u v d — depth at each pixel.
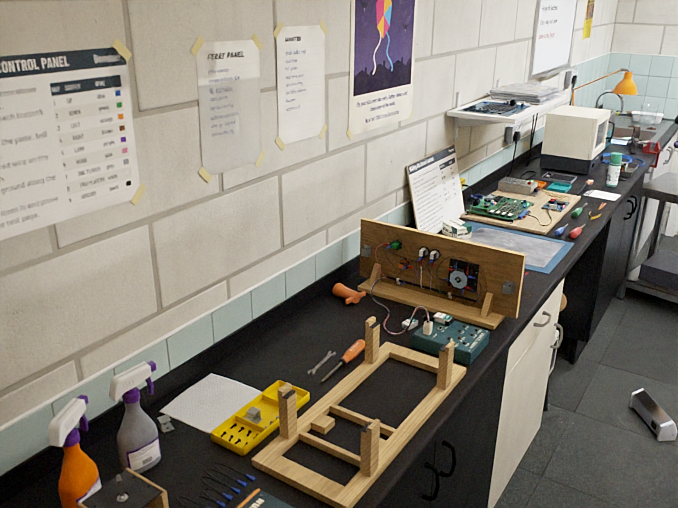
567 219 2.659
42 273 1.164
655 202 4.465
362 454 1.223
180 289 1.478
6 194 1.069
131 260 1.336
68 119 1.135
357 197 2.075
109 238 1.275
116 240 1.291
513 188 2.949
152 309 1.418
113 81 1.196
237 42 1.449
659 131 4.291
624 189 3.058
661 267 3.815
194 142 1.411
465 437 1.677
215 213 1.521
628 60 4.748
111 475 1.260
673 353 3.385
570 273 3.127
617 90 3.388
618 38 4.743
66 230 1.186
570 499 2.417
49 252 1.167
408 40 2.120
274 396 1.502
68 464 1.108
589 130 3.185
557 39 3.528
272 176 1.676
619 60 4.782
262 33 1.515
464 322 1.842
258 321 1.743
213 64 1.402
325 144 1.851
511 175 3.274
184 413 1.444
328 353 1.676
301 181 1.788
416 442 1.356
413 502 1.436
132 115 1.255
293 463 1.270
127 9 1.190
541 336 2.202
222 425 1.380
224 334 1.640
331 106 1.831
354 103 1.926
